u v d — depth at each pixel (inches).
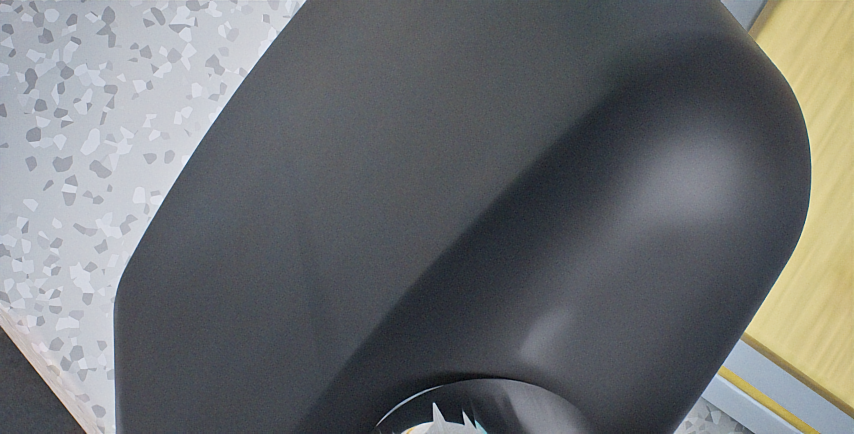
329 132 11.09
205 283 11.44
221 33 18.97
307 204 10.72
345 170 10.56
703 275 8.92
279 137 11.72
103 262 18.72
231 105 12.88
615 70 9.02
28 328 18.58
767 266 9.03
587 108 8.95
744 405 19.03
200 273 11.62
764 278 9.06
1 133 18.46
